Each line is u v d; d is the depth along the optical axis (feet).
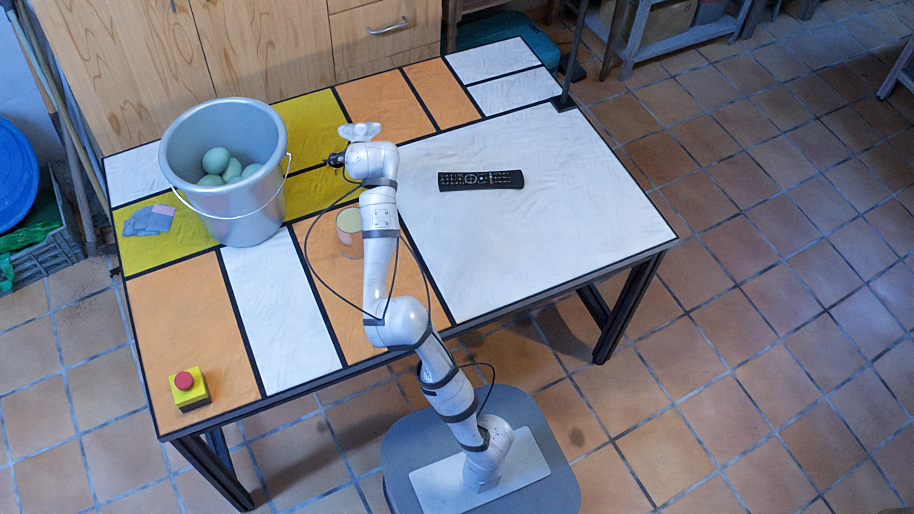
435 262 5.275
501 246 5.377
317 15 6.647
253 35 6.457
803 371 7.463
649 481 6.736
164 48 6.060
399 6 7.057
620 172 5.855
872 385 7.365
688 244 8.431
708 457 6.884
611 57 9.691
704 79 10.236
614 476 6.763
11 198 7.783
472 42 9.404
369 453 6.839
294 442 6.872
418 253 5.317
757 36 10.972
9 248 7.430
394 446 5.898
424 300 5.083
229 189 4.504
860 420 7.115
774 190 9.002
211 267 5.186
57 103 7.018
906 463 6.812
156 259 5.211
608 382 7.353
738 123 9.714
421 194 5.646
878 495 6.614
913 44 9.190
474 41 9.417
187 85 6.517
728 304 7.950
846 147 9.567
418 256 5.301
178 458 6.712
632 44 9.554
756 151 9.405
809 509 6.550
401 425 6.009
